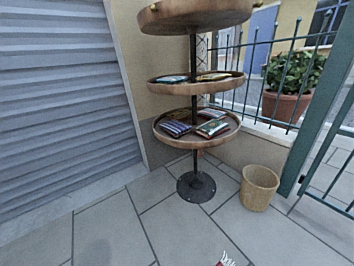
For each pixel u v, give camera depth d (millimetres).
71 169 1150
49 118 940
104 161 1281
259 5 492
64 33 828
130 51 890
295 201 975
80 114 1037
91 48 922
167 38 991
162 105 1165
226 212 947
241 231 839
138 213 992
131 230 895
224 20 578
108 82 1059
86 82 984
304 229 821
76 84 956
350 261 685
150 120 1152
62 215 1026
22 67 787
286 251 739
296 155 850
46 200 1127
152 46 953
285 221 868
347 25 549
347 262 683
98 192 1185
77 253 808
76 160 1147
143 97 1047
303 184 893
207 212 957
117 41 864
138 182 1247
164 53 1017
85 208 1061
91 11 863
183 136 760
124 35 841
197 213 957
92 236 882
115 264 749
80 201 1120
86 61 935
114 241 847
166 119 996
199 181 1129
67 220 989
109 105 1122
